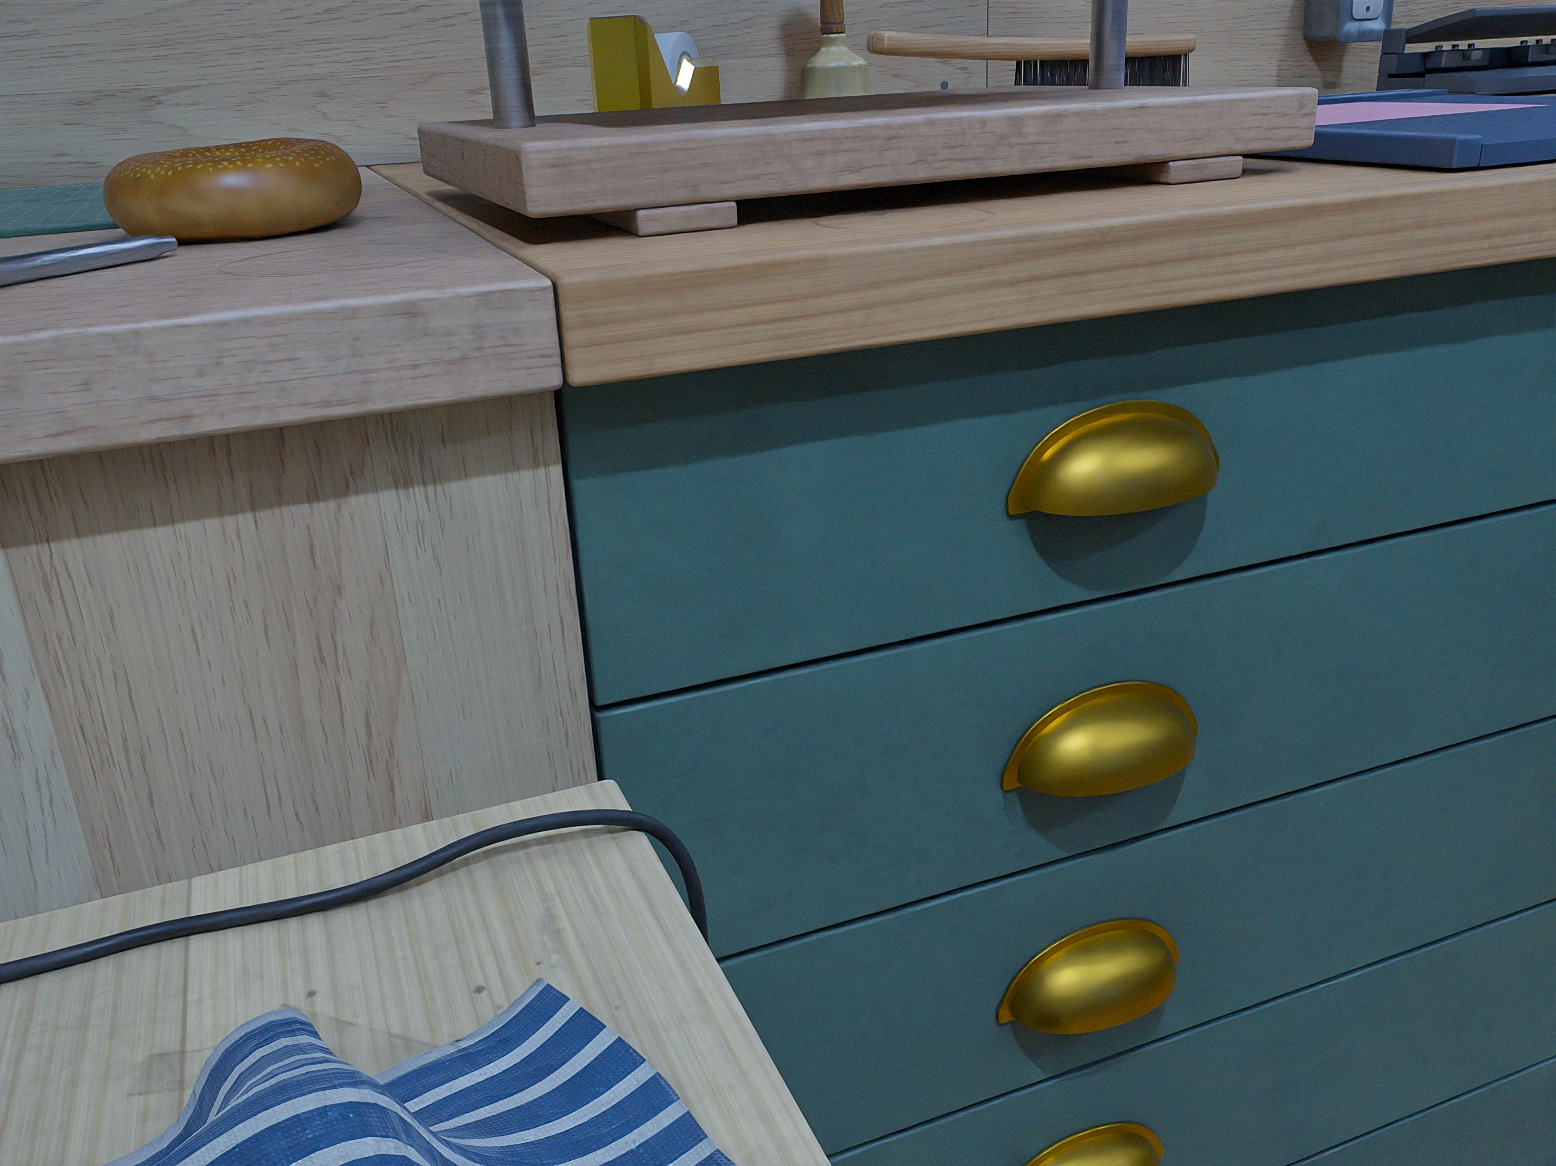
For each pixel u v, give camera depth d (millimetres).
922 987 599
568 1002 319
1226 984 679
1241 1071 708
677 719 503
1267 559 591
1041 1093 654
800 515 494
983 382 504
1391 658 644
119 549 403
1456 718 677
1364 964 718
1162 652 586
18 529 391
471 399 409
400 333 394
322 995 339
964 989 609
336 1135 249
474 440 433
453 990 339
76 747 418
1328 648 625
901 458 502
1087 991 610
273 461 411
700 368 433
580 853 395
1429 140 566
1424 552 627
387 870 391
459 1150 272
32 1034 330
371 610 439
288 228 534
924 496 511
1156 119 553
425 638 449
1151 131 554
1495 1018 784
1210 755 619
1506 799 716
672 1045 316
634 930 358
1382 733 660
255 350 380
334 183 542
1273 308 545
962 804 571
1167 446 523
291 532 421
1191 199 516
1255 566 596
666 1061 311
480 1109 296
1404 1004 744
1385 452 596
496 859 394
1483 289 585
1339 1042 733
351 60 900
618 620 480
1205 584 582
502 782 479
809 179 502
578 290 409
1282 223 501
